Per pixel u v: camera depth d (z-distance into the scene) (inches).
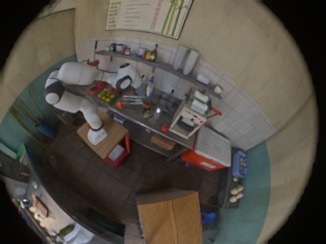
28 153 14.96
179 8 14.18
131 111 41.39
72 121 62.64
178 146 73.29
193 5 11.47
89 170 48.24
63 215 10.39
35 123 28.77
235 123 42.05
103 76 18.59
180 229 19.23
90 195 39.01
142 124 39.01
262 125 31.62
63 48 28.70
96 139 29.54
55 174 29.28
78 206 21.71
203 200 51.67
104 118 36.28
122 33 28.66
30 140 26.31
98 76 17.36
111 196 43.32
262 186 21.79
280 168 14.42
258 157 36.67
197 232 17.96
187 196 28.18
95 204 36.58
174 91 45.36
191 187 57.21
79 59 47.05
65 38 23.96
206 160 42.60
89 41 33.61
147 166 60.63
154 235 16.84
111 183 48.25
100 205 37.36
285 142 16.32
